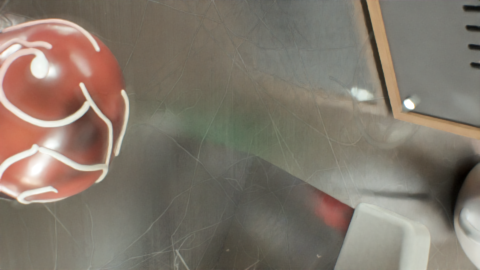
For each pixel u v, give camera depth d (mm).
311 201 205
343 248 181
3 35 133
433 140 323
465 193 337
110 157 150
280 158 245
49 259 186
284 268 207
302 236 205
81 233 191
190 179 216
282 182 219
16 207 175
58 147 130
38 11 164
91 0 173
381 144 291
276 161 244
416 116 275
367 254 174
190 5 197
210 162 220
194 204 220
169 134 204
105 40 180
